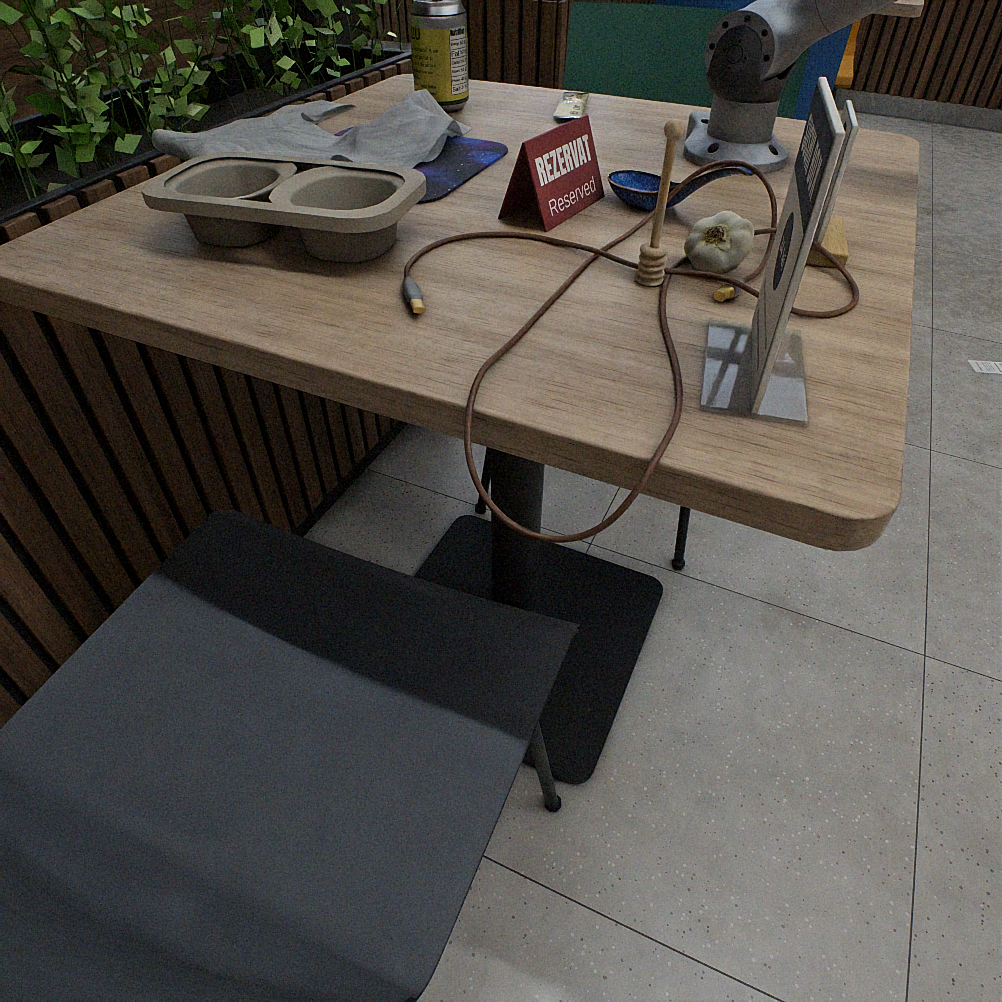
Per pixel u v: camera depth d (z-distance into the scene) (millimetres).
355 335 449
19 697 844
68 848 463
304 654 616
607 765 1001
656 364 423
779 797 964
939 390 1683
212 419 995
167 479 950
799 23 589
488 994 797
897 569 1266
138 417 873
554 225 573
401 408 416
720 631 1170
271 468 1157
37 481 769
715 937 838
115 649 610
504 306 476
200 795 525
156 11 2102
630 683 1099
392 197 502
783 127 788
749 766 998
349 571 685
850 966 812
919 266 2186
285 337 448
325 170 552
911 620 1183
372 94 895
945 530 1338
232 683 594
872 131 781
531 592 1056
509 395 400
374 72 1088
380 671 602
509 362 425
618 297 485
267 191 518
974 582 1242
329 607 653
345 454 1358
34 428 746
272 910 459
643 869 897
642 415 386
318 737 559
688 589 1236
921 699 1072
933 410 1623
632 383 408
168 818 511
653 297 485
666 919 854
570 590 1216
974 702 1067
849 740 1025
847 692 1083
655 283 495
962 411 1620
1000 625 1173
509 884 885
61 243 562
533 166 542
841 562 1280
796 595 1224
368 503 1399
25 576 790
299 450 1214
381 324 459
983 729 1033
